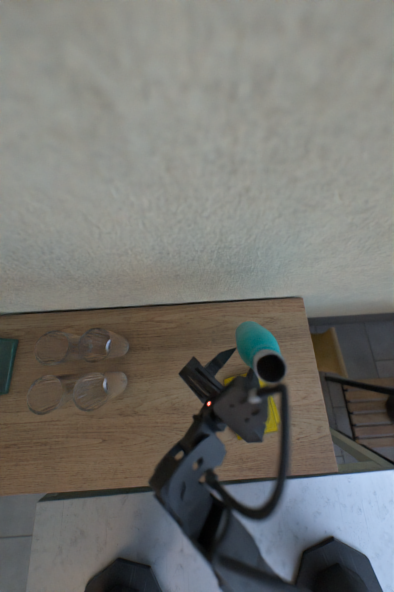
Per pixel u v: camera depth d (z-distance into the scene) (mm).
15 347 537
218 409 198
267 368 275
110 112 121
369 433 1102
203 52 99
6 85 106
